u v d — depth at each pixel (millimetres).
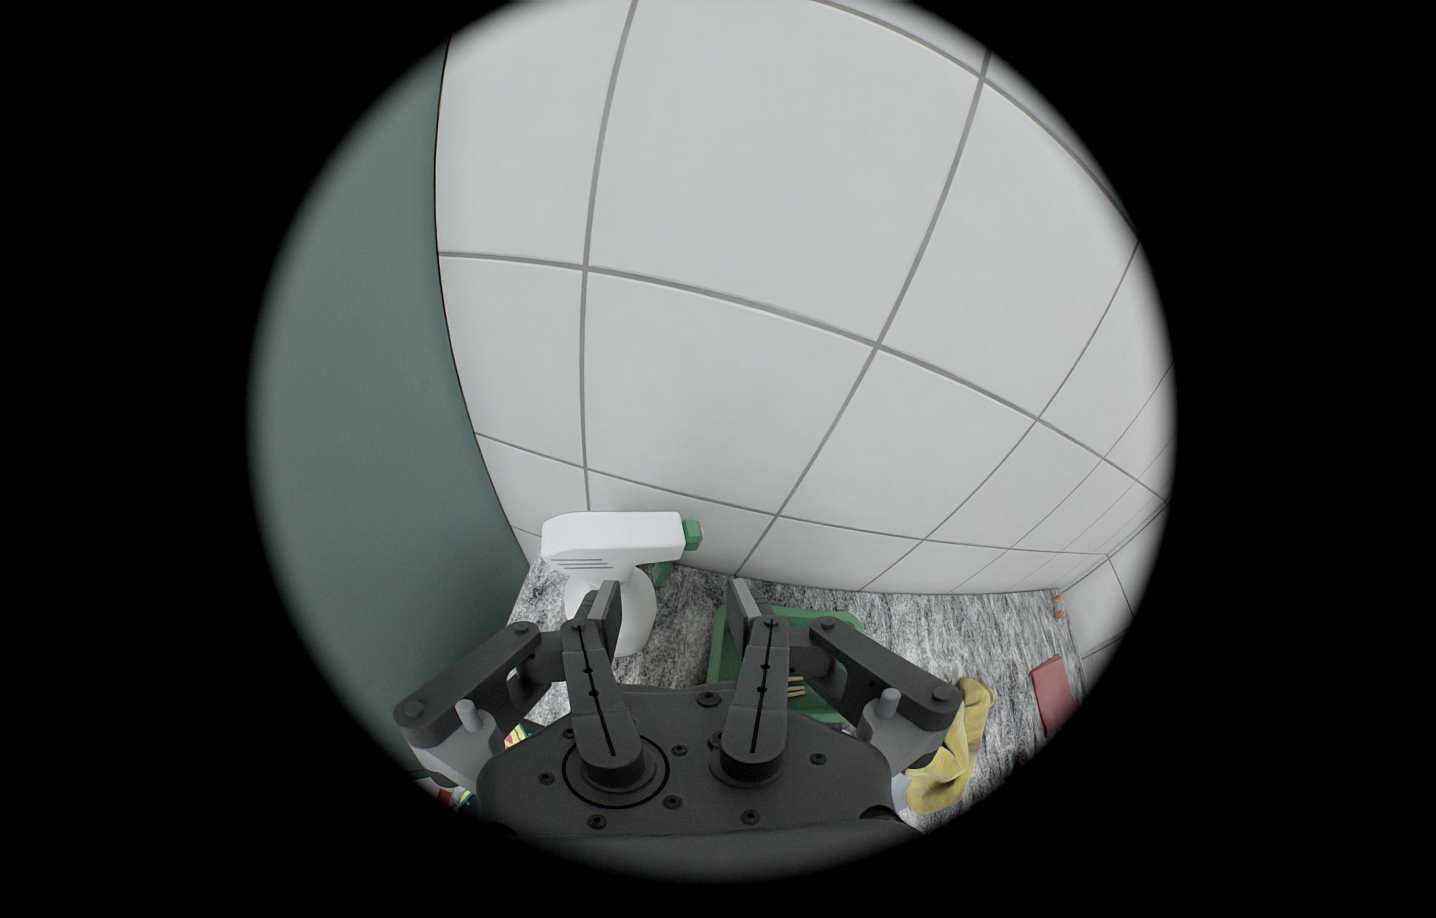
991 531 329
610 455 307
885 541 352
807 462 283
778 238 174
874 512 318
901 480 284
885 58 91
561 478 342
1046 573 419
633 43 102
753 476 301
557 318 222
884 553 369
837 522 334
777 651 76
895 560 380
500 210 170
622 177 158
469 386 274
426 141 122
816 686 86
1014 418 222
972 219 140
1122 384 168
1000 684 310
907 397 228
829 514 326
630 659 315
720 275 193
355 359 139
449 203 164
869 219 157
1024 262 145
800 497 313
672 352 231
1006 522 315
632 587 235
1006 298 164
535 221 176
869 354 212
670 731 52
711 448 285
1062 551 364
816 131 130
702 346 226
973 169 120
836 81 108
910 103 106
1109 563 367
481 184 157
